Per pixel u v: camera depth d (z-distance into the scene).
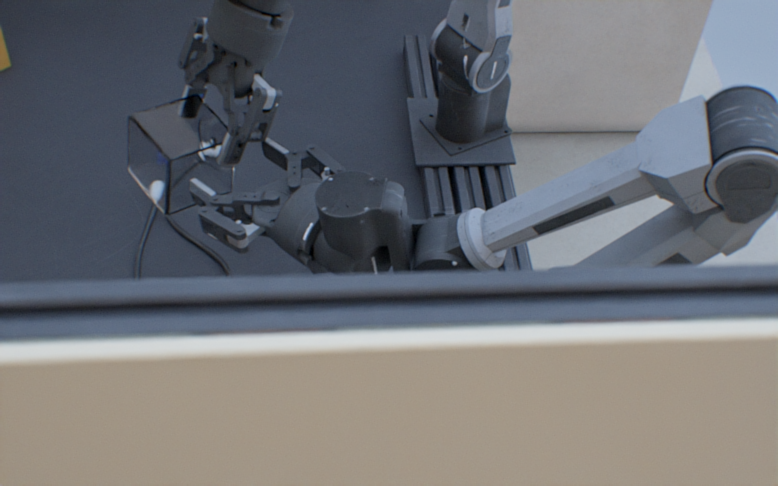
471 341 0.283
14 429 0.294
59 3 1.605
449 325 0.287
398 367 0.287
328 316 0.286
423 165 1.374
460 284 0.296
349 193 0.944
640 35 2.537
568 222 0.910
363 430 0.309
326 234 0.957
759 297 0.305
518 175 2.639
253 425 0.302
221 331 0.281
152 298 0.288
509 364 0.290
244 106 1.079
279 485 0.328
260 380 0.287
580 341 0.286
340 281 0.294
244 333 0.281
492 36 1.270
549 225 0.915
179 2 1.624
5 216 1.324
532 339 0.285
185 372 0.281
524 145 2.712
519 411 0.308
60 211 1.334
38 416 0.290
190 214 1.343
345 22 1.616
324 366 0.284
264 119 1.060
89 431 0.297
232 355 0.277
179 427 0.300
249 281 0.292
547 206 0.908
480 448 0.321
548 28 2.503
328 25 1.609
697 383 0.304
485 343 0.283
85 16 1.589
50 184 1.363
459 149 1.393
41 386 0.280
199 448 0.309
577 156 2.695
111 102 1.470
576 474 0.337
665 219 0.932
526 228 0.921
